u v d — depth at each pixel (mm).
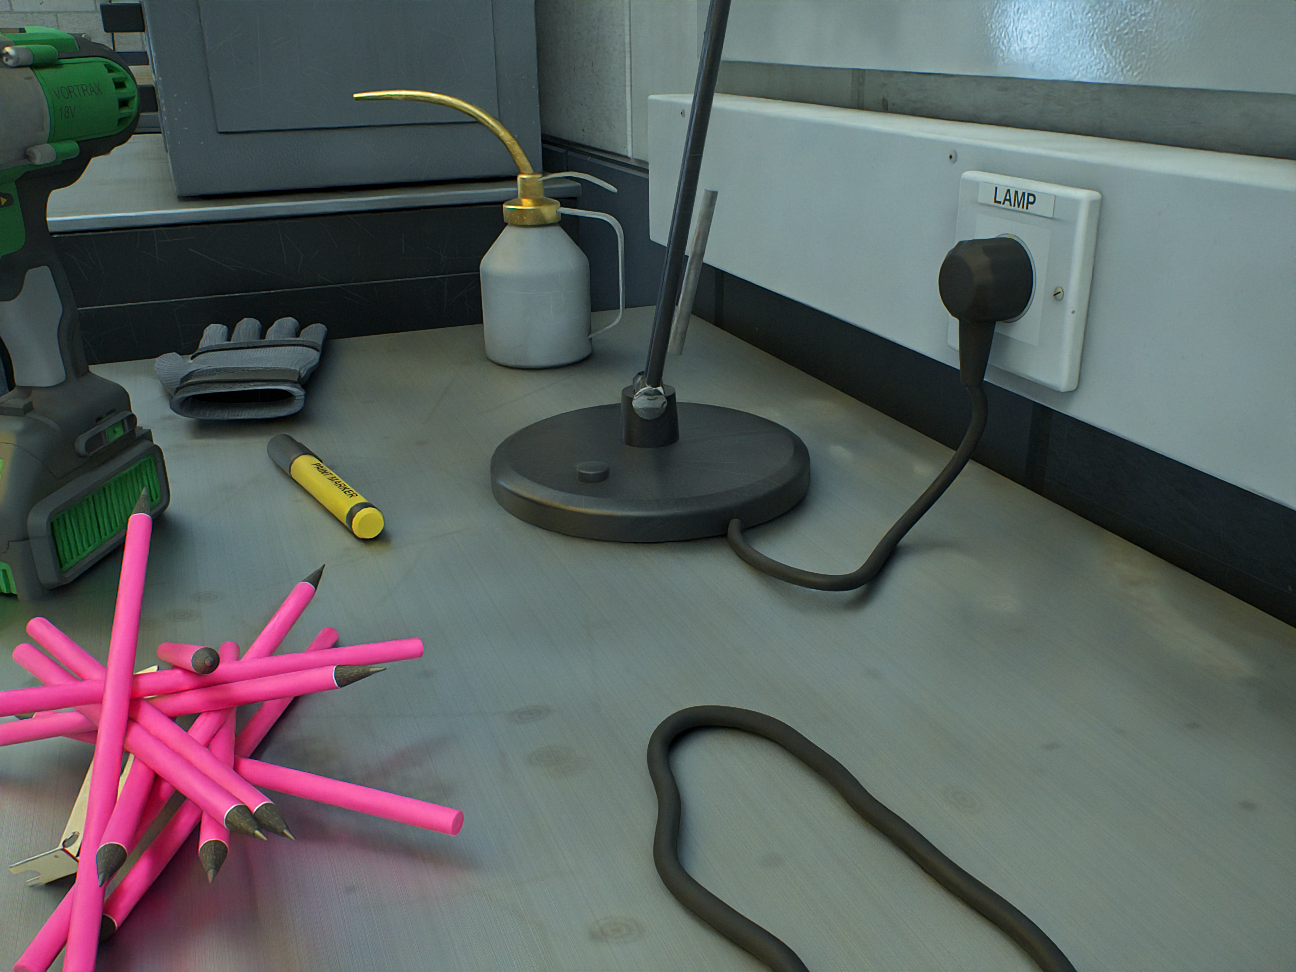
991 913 313
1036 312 501
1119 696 420
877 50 670
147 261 940
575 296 815
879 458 648
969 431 535
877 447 665
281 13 948
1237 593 515
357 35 975
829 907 322
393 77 997
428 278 1028
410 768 385
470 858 343
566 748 394
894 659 446
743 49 819
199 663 299
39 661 395
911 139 582
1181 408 448
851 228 647
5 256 490
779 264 731
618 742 397
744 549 524
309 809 365
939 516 572
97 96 518
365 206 986
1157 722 404
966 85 634
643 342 887
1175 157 462
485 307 825
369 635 468
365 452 668
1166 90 509
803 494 595
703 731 402
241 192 988
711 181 803
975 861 339
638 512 543
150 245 937
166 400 765
